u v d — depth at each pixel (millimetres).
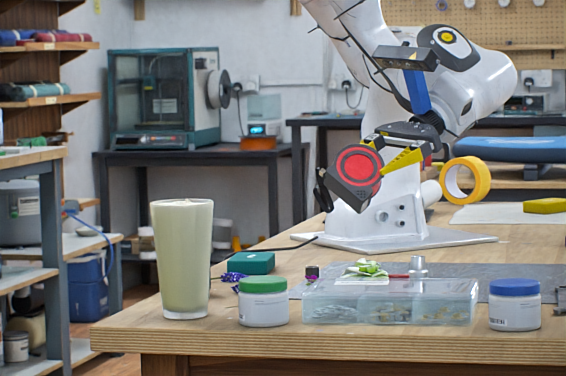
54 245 5275
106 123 7391
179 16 7650
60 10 6769
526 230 2912
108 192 7202
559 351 1845
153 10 7684
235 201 7663
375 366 1983
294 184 6929
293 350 1935
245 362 2030
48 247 5282
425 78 2418
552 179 4613
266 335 1943
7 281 5004
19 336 5239
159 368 2051
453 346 1879
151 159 7111
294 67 7516
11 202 5515
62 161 6826
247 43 7569
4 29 6103
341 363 1995
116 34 7522
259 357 2024
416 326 1949
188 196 7727
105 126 7378
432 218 3156
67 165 6914
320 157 7442
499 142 4781
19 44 6046
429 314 1970
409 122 2345
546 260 2505
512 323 1888
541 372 1925
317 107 7504
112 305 5910
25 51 6152
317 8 2712
